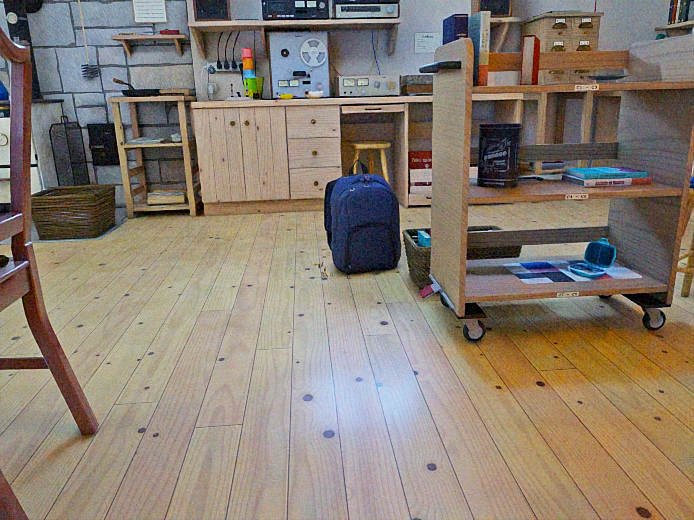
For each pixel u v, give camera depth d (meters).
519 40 4.160
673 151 1.726
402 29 4.065
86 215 3.263
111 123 4.066
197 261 2.803
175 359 1.751
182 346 1.842
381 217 2.500
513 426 1.355
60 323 2.061
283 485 1.170
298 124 3.718
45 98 4.007
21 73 1.143
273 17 3.618
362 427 1.367
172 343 1.866
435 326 1.947
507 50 4.173
